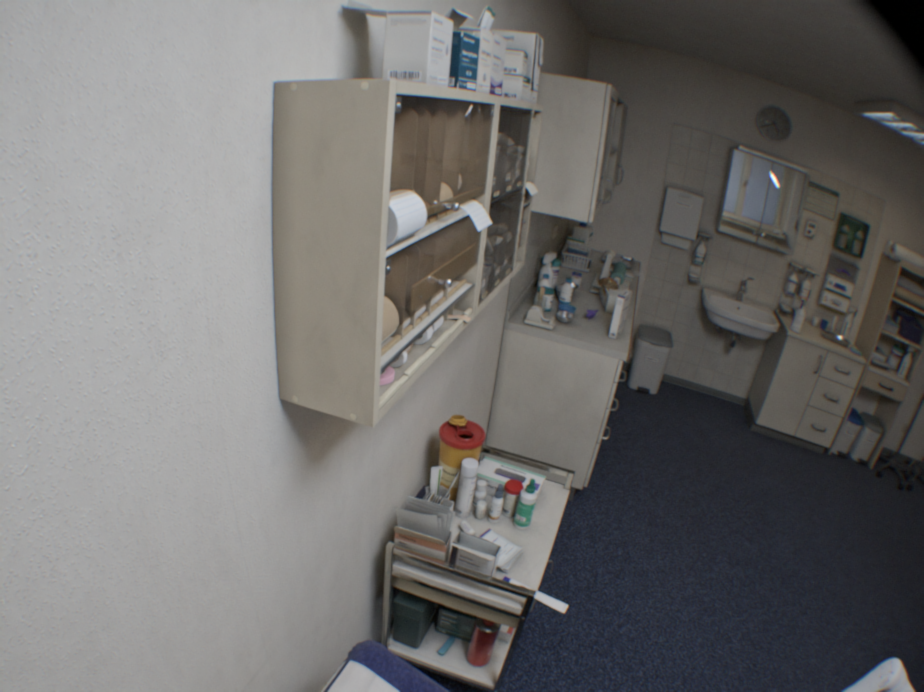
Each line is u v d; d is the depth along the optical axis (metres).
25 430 0.458
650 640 2.112
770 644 2.040
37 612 0.505
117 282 0.529
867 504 2.922
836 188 2.816
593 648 2.085
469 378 2.188
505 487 1.747
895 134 2.332
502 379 2.685
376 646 1.128
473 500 1.814
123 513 0.630
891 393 2.966
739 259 3.443
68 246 0.449
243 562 0.948
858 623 2.073
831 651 1.953
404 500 1.804
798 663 1.926
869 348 2.976
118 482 0.611
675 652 2.050
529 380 2.628
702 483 3.064
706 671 1.953
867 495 3.009
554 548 2.578
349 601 1.560
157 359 0.627
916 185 2.439
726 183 3.140
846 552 2.533
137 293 0.563
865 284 3.031
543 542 1.696
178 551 0.759
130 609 0.673
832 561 2.477
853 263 3.006
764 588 2.340
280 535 1.059
